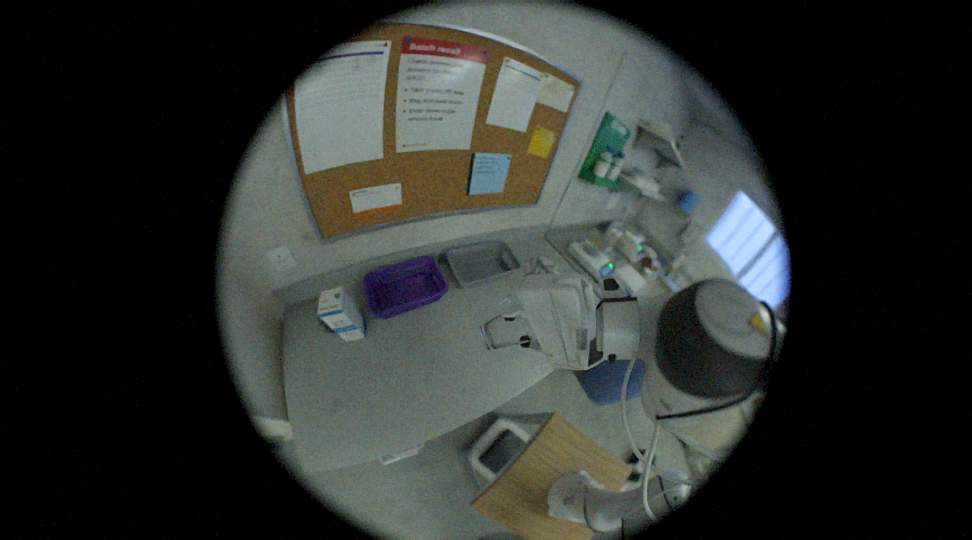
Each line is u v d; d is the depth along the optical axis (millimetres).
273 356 327
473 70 277
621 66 343
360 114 240
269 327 352
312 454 198
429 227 622
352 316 412
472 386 479
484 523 573
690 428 929
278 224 271
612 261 1085
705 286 84
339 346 429
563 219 1021
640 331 177
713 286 78
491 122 421
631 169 959
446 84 284
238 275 220
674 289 1130
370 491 537
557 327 244
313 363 362
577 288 205
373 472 644
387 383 417
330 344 421
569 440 455
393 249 600
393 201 463
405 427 357
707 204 990
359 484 540
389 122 295
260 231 235
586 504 214
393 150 356
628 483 800
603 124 569
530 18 177
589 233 1244
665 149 749
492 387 490
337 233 417
